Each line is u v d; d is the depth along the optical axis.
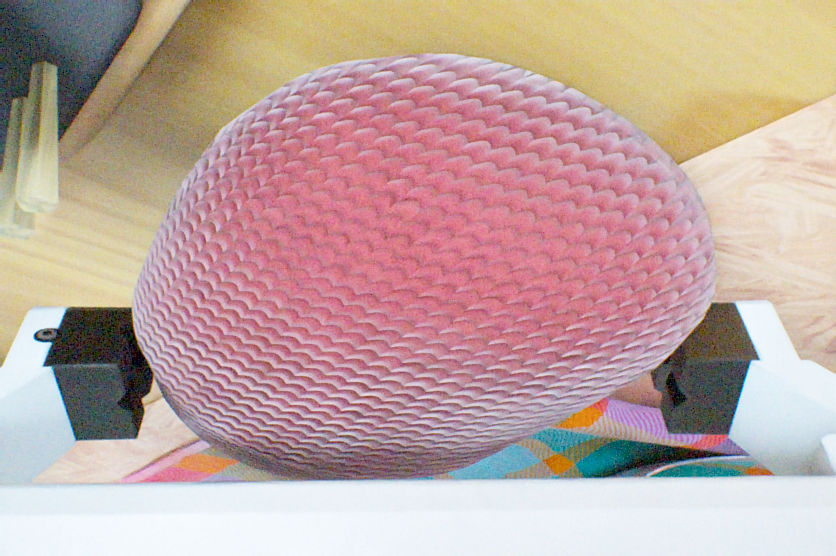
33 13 0.125
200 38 0.152
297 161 0.129
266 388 0.142
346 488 0.123
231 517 0.118
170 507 0.120
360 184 0.126
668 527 0.117
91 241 0.201
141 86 0.161
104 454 0.305
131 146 0.175
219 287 0.135
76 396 0.157
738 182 0.185
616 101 0.165
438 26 0.150
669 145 0.176
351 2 0.146
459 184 0.128
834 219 0.196
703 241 0.144
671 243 0.138
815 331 0.238
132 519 0.118
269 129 0.133
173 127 0.170
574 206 0.132
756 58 0.157
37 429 0.155
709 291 0.147
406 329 0.128
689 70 0.159
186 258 0.139
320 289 0.128
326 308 0.129
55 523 0.118
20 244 0.202
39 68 0.132
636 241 0.134
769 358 0.154
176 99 0.164
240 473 0.318
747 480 0.124
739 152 0.177
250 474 0.319
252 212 0.130
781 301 0.224
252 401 0.145
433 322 0.127
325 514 0.119
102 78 0.141
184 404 0.156
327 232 0.126
